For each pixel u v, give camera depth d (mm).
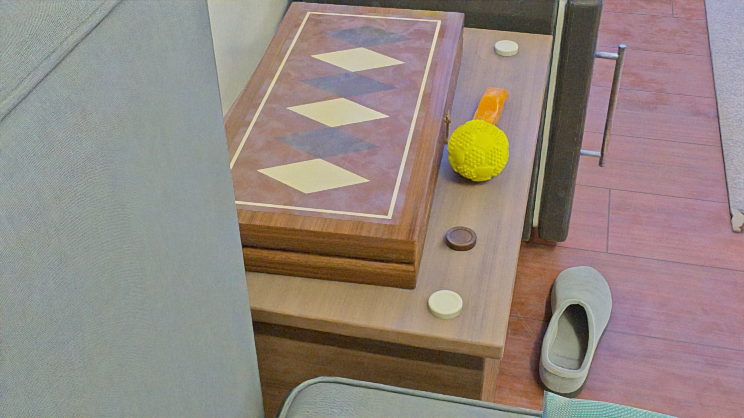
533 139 1102
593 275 1494
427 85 1080
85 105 477
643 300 1519
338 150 977
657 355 1423
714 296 1524
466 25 1360
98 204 491
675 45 2204
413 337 857
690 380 1382
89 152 479
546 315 1495
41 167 442
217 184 681
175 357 617
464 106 1163
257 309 883
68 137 463
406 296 892
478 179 1015
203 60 632
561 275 1513
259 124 1019
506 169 1054
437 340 852
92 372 507
